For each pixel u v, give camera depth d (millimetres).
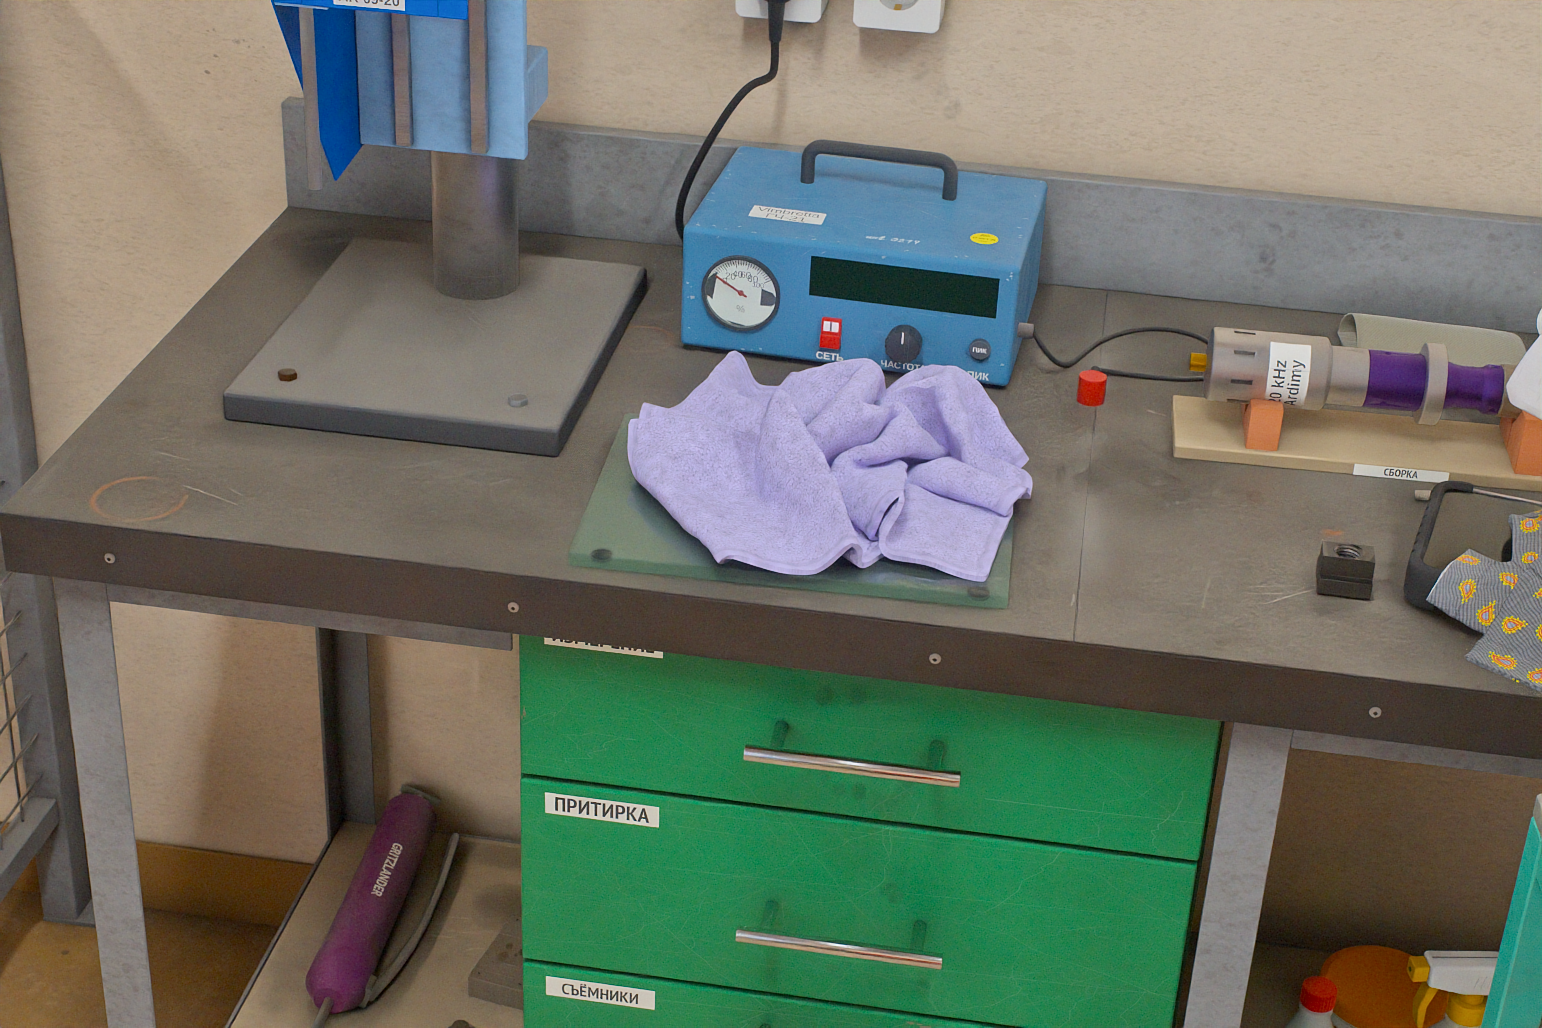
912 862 1702
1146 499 1733
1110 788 1645
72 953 2548
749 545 1600
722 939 1764
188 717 2491
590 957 1793
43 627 2412
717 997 1791
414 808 2410
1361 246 2018
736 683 1654
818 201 1932
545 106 2102
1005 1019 1757
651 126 2095
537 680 1680
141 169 2196
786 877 1727
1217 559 1662
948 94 2038
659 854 1736
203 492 1684
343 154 1797
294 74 2126
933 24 1964
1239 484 1763
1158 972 1714
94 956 2545
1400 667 1546
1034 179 2036
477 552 1626
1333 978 2208
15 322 2269
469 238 1910
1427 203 2016
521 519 1669
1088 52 2001
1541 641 1550
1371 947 2248
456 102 1803
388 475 1718
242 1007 2214
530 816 1738
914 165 2048
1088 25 1990
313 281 2019
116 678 1738
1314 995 2029
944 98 2040
